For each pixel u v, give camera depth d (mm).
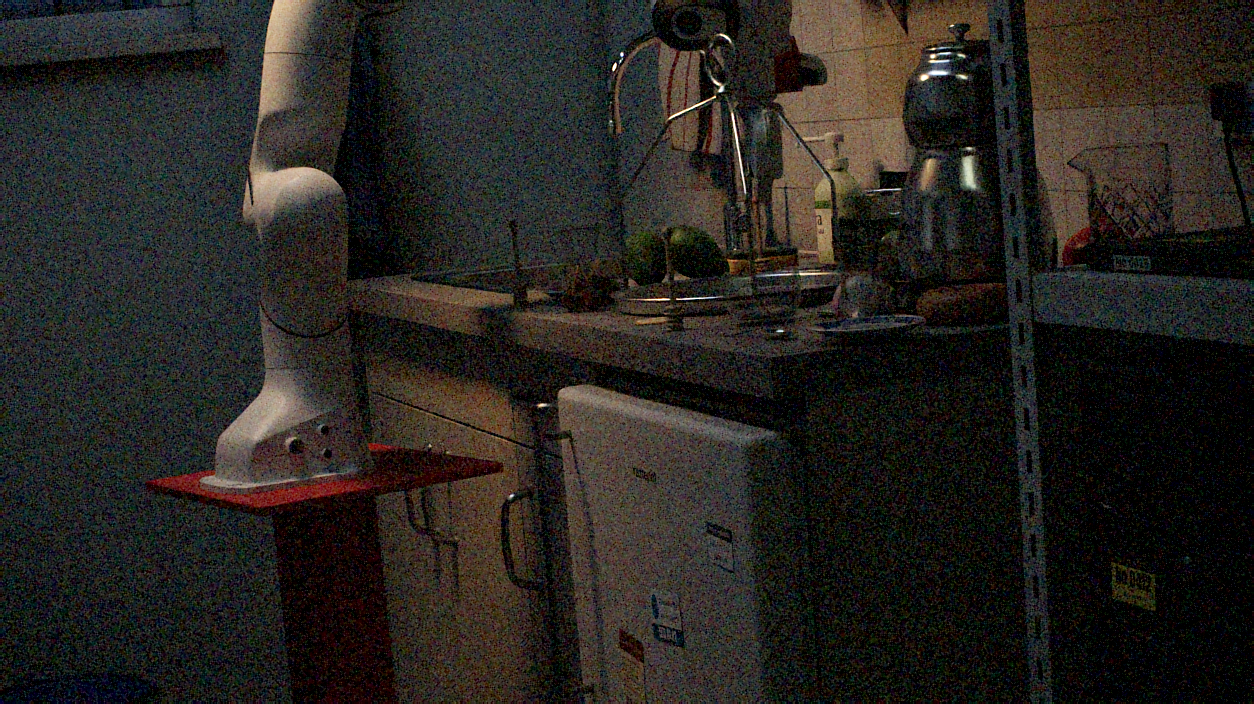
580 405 2464
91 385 3759
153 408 3802
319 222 2631
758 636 2072
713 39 2590
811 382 2036
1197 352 1848
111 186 3747
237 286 3841
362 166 3737
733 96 2584
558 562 2797
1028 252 1895
